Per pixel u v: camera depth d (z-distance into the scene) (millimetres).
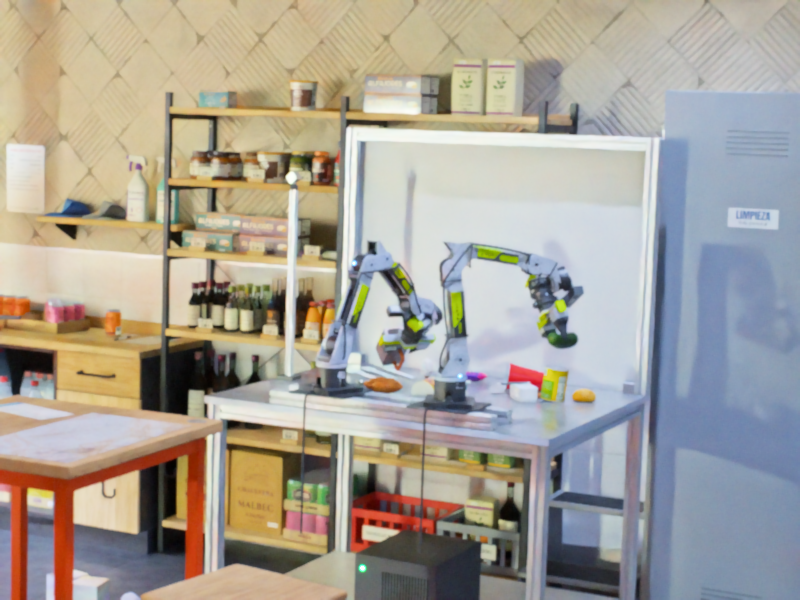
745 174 4976
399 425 4494
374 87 5821
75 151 6789
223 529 4850
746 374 5028
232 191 6449
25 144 6908
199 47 6462
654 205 4996
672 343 5129
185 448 3607
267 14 6305
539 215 5217
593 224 5135
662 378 5154
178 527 6290
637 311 5093
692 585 5168
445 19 5959
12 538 3905
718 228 5029
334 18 6171
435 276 5408
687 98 5039
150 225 6439
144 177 6639
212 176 6102
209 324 6175
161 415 3724
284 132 6315
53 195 6862
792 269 4935
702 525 5135
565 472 5894
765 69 5436
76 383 6326
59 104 6806
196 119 6322
